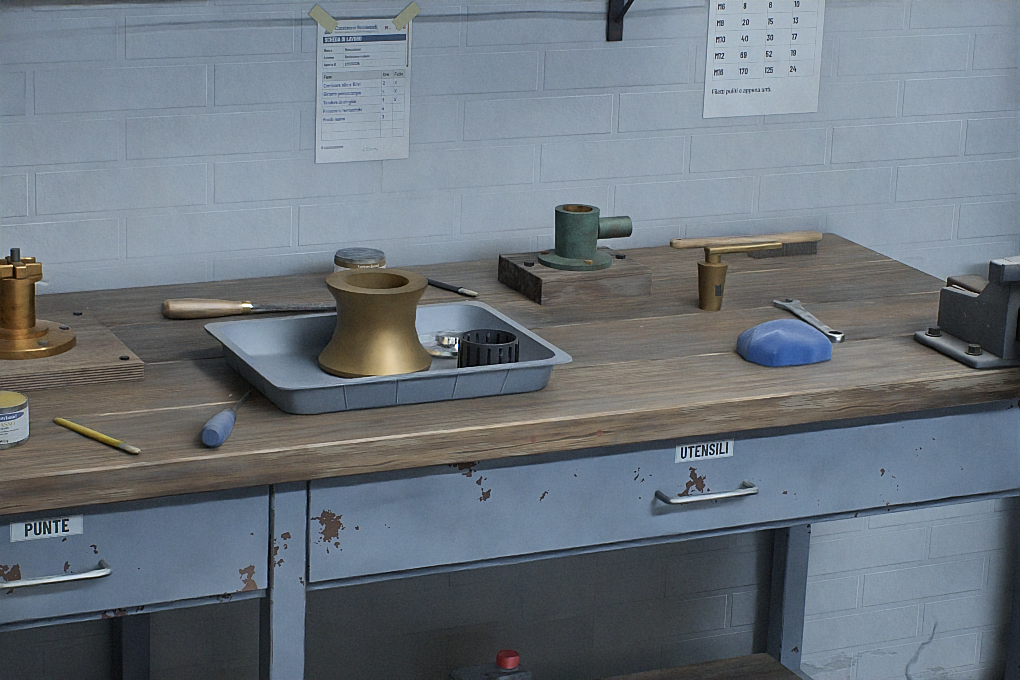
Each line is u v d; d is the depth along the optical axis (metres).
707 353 3.346
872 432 3.309
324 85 3.613
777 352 3.291
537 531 3.128
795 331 3.323
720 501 3.235
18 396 2.889
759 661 4.157
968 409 3.368
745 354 3.321
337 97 3.627
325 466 2.929
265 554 2.975
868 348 3.398
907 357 3.362
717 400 3.143
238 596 2.995
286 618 3.008
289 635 3.016
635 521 3.187
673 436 3.126
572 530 3.150
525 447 3.039
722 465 3.221
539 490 3.113
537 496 3.114
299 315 3.288
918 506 3.399
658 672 4.098
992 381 3.319
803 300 3.631
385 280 3.236
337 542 3.012
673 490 3.199
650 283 3.616
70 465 2.813
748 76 3.912
